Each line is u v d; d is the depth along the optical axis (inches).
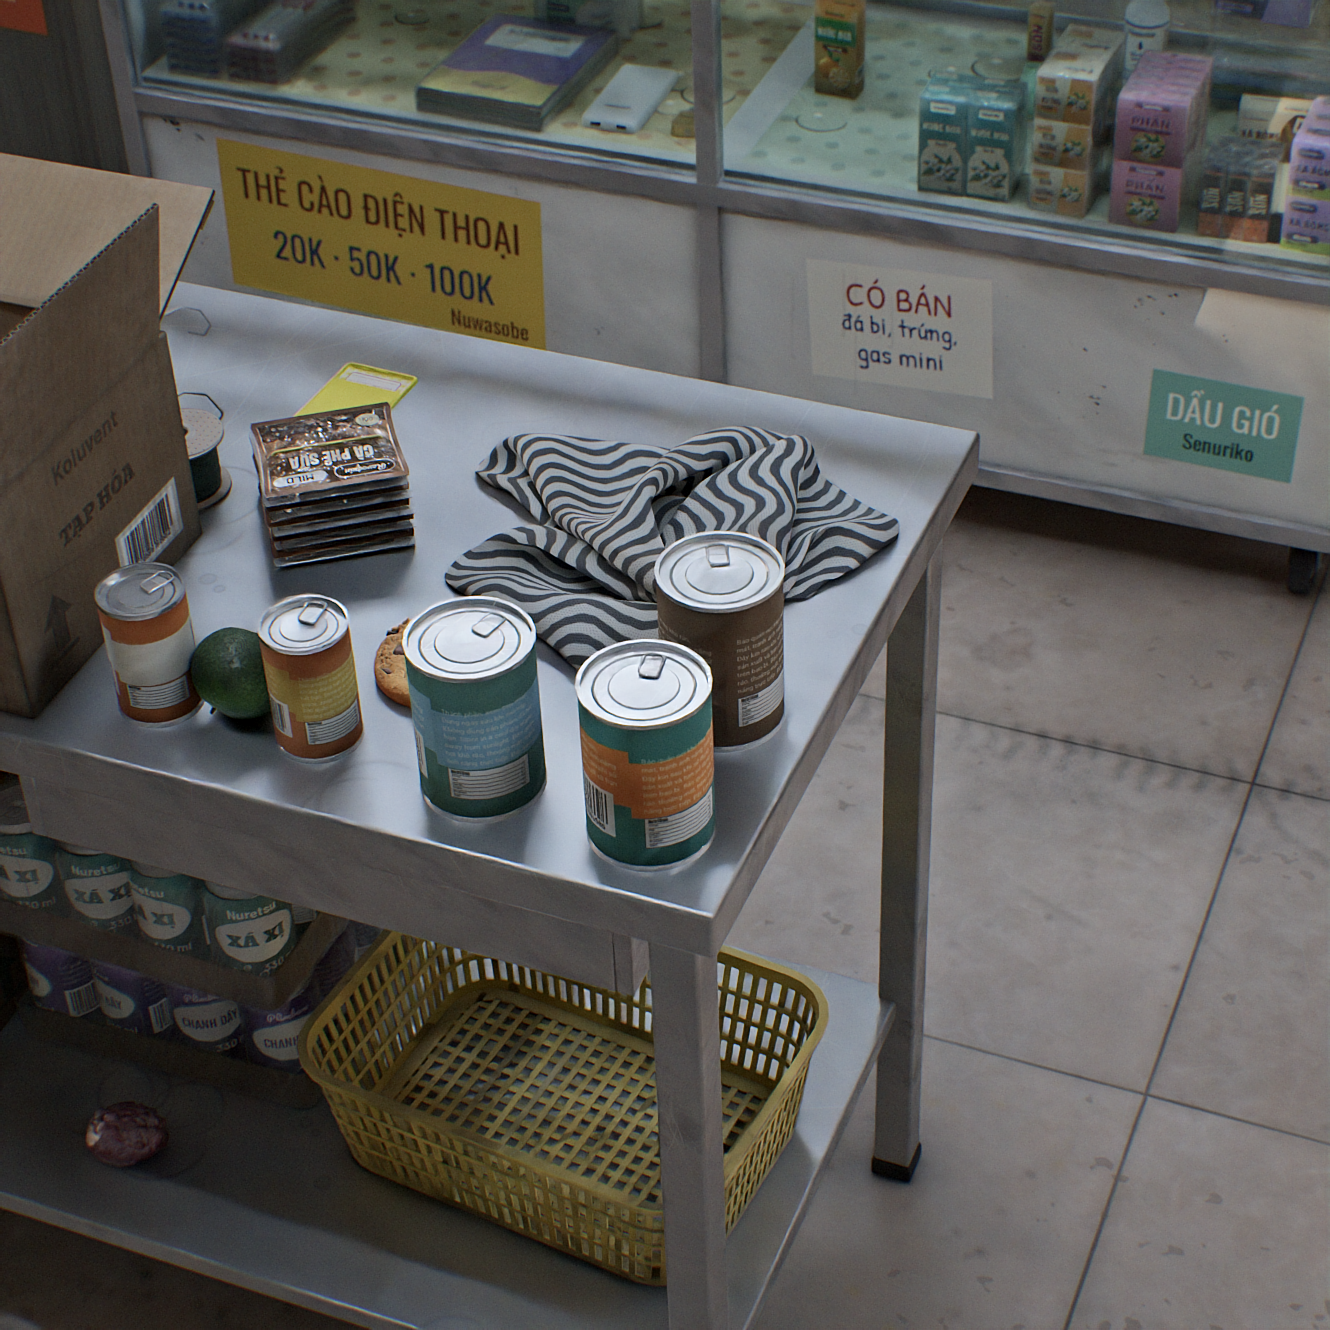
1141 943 97.84
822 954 98.03
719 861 58.67
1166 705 108.65
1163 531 118.27
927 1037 94.52
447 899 63.54
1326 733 106.86
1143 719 108.00
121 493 64.98
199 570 68.14
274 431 68.73
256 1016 79.44
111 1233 78.14
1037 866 101.34
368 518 67.67
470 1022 84.13
